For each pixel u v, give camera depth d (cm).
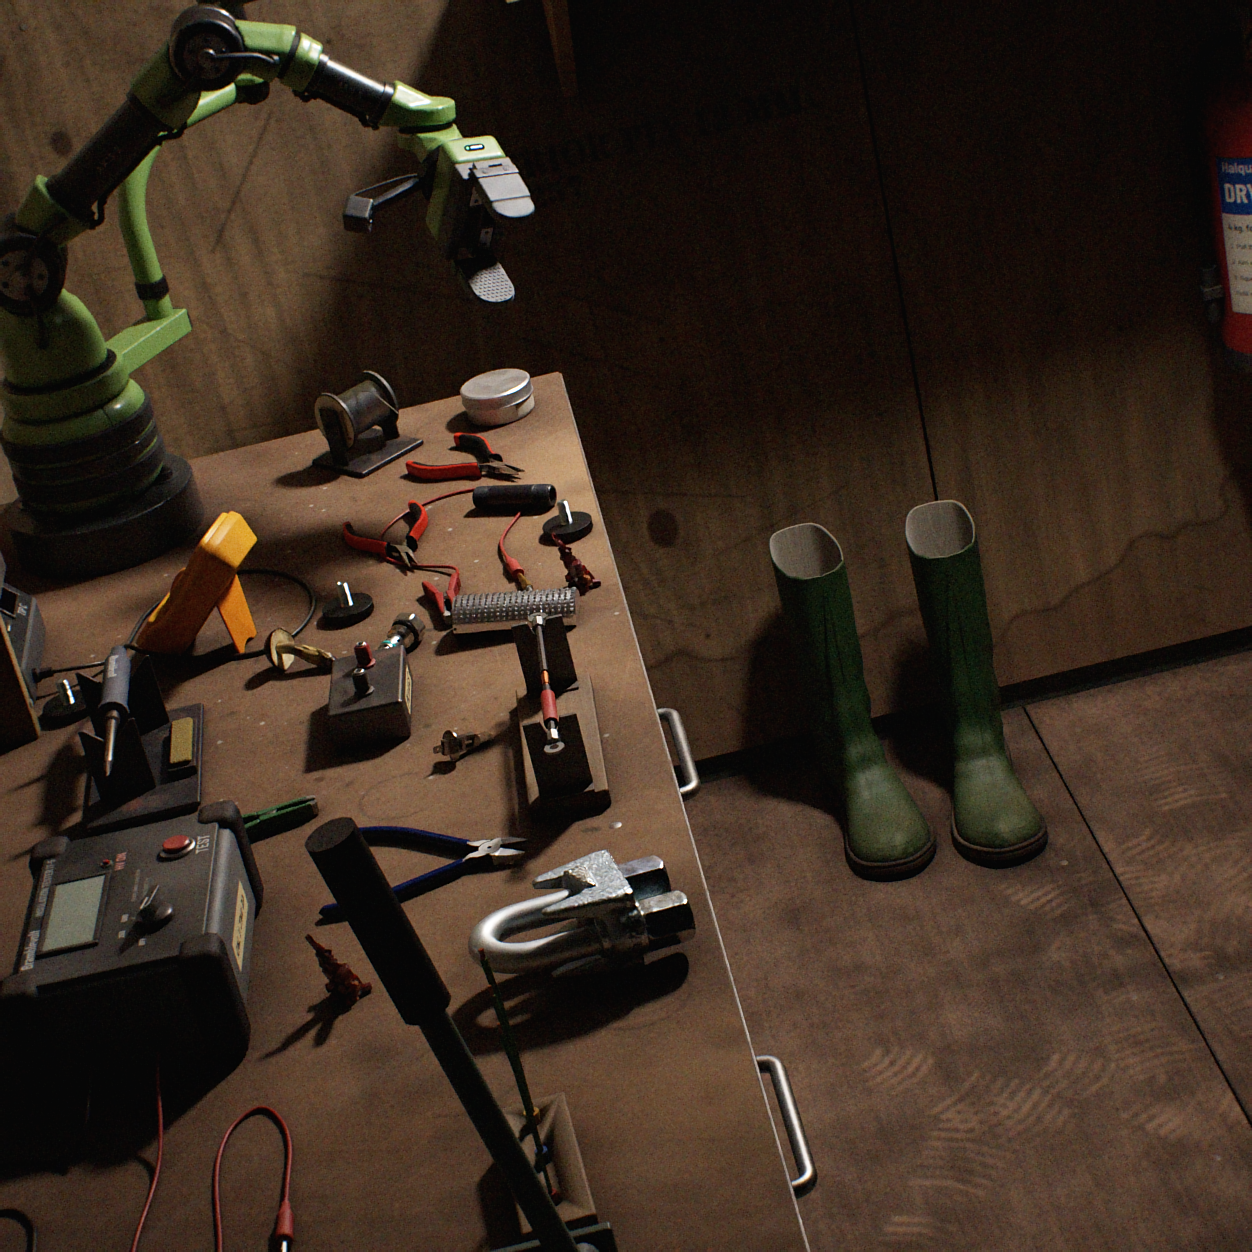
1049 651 385.7
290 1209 171.6
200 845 198.1
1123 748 374.7
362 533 261.1
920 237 358.6
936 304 362.7
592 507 255.6
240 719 232.7
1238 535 381.7
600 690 224.1
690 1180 167.3
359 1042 187.3
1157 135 356.8
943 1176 305.0
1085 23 349.7
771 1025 335.8
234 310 352.1
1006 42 349.5
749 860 369.2
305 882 207.1
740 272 357.7
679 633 378.0
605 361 360.6
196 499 270.4
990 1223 296.8
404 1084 182.0
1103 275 363.7
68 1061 187.7
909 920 349.3
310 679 236.5
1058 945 338.2
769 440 367.8
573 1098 176.8
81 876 197.2
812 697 368.5
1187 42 352.3
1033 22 348.8
